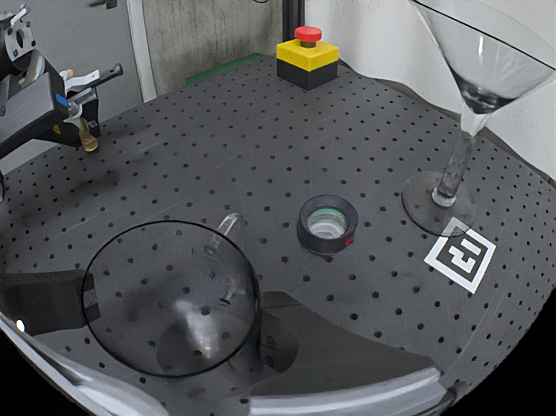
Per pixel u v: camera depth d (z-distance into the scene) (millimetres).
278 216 286
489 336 150
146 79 1258
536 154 303
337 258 246
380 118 409
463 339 159
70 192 306
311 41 448
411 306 200
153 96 1317
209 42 1401
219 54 1470
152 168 340
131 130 399
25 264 217
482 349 140
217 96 461
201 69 1442
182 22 1260
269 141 374
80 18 946
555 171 275
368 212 284
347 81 493
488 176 308
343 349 65
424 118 408
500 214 259
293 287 227
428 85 435
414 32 430
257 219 284
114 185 321
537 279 171
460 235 248
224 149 364
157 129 399
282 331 88
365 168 333
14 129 162
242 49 1547
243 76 511
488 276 203
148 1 1108
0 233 244
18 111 164
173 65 1332
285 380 52
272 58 567
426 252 240
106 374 148
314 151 358
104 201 298
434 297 202
